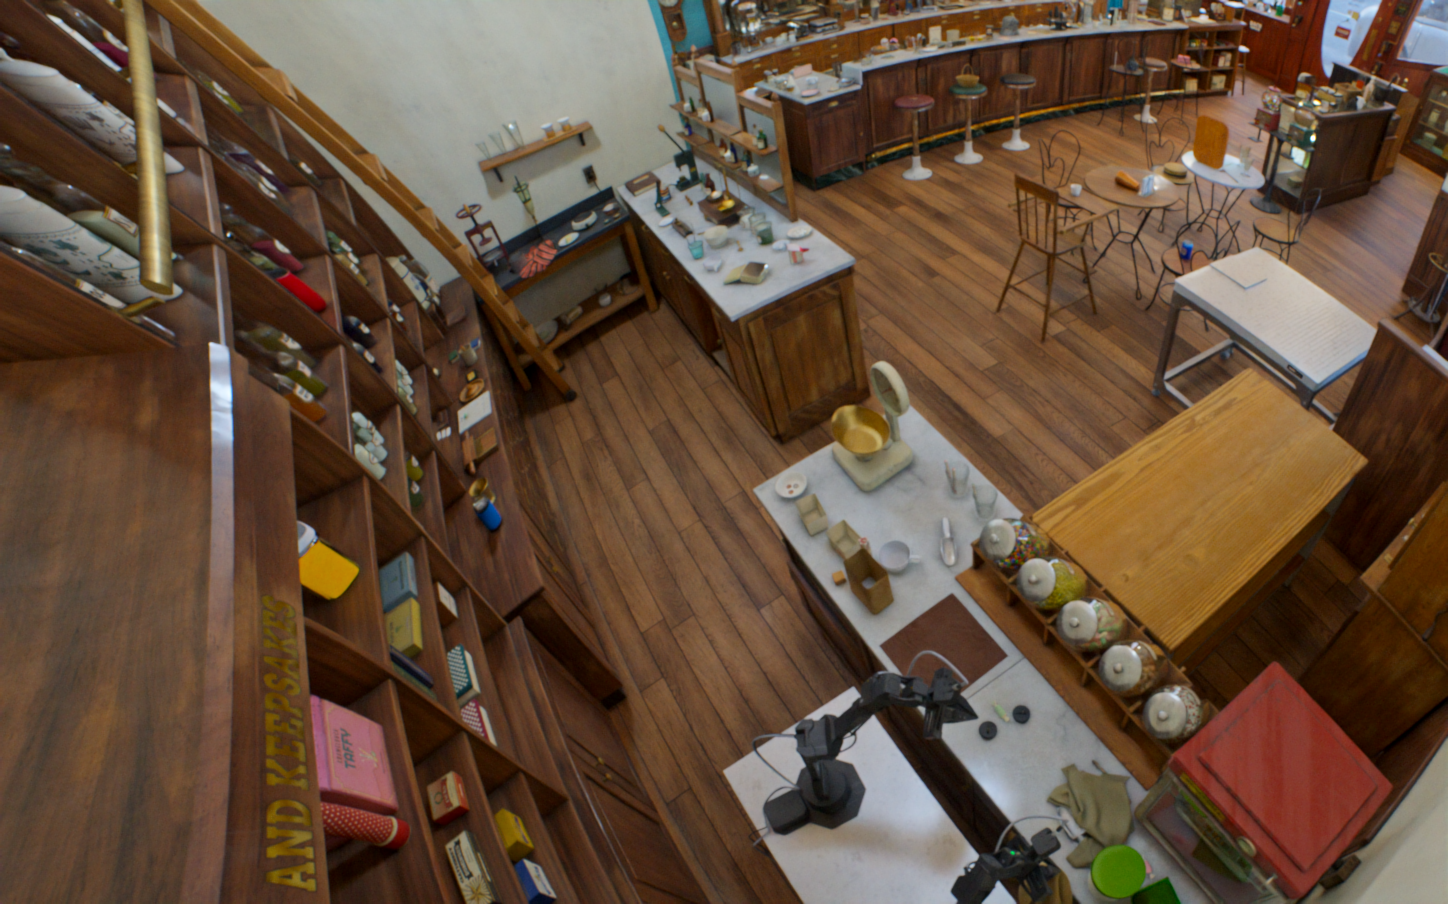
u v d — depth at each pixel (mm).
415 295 2798
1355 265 4900
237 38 2185
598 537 3353
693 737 2823
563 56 2972
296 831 649
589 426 3783
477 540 2248
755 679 2972
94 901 535
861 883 1837
